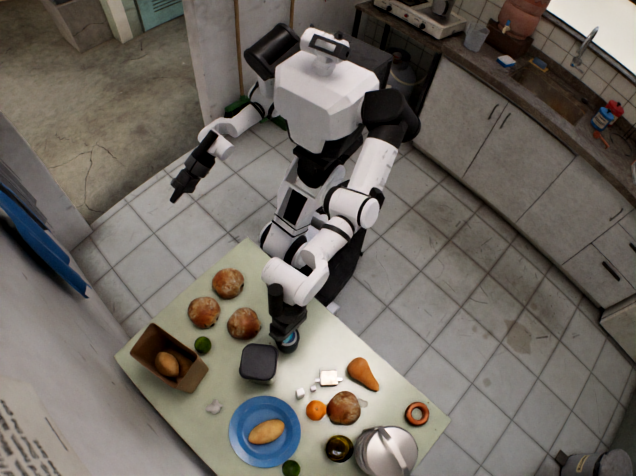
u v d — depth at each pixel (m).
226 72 1.891
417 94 2.681
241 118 1.158
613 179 1.558
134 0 2.368
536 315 2.197
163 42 2.650
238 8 1.513
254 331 1.094
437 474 1.769
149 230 1.990
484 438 1.871
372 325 2.002
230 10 1.543
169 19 2.774
